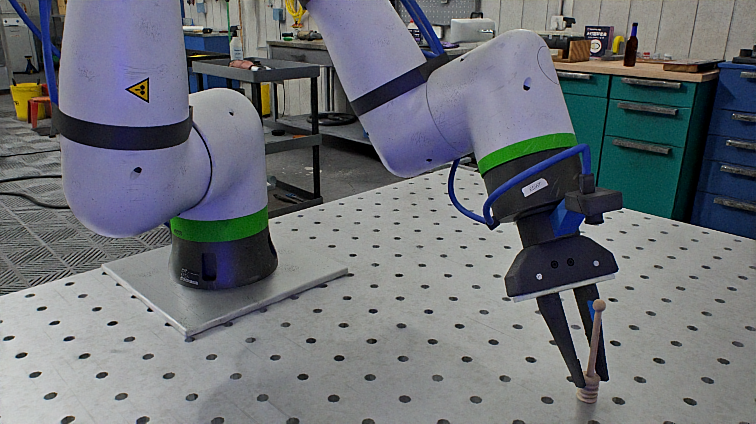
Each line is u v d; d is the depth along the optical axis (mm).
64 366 644
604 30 3630
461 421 562
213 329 718
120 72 541
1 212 3629
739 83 2849
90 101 547
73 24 537
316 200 3377
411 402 589
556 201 569
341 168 4611
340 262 904
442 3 4566
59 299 789
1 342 689
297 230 1037
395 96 662
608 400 593
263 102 6549
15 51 10348
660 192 3125
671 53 3487
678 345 698
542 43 609
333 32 668
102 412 573
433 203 1171
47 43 576
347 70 675
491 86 596
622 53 3585
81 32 534
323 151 5132
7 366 644
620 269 885
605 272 599
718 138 2971
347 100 5716
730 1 3210
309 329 719
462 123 629
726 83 2890
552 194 569
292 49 5031
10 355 664
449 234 1015
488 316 751
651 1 3503
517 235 1012
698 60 3123
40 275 2799
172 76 574
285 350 676
